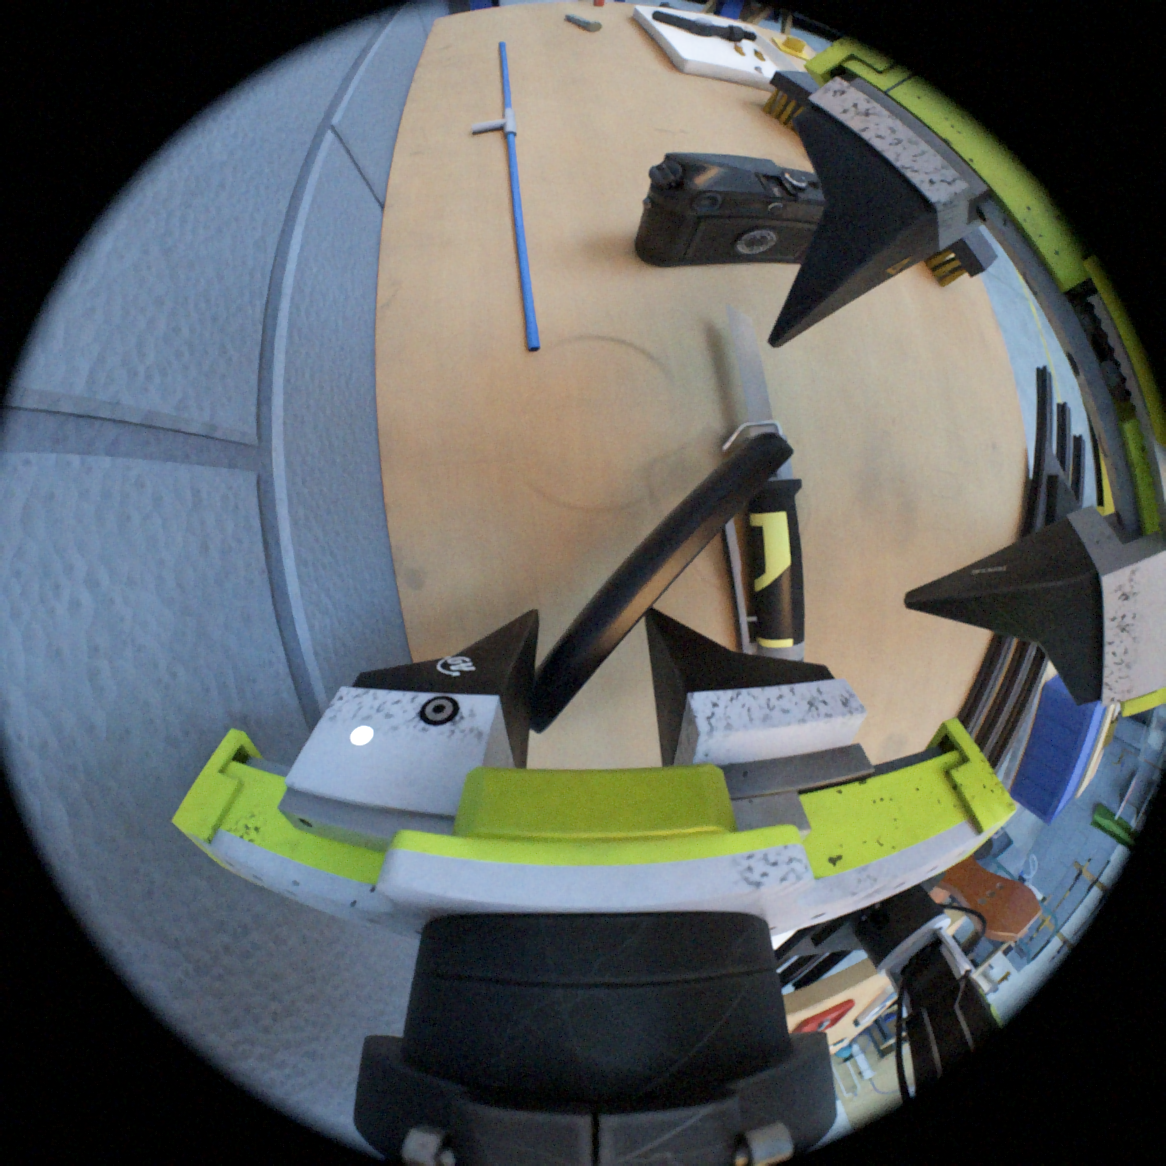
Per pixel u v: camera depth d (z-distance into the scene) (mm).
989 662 244
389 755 62
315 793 53
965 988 79
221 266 66
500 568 225
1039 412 209
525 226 191
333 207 123
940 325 204
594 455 217
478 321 202
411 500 217
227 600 91
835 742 69
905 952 180
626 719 241
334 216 127
